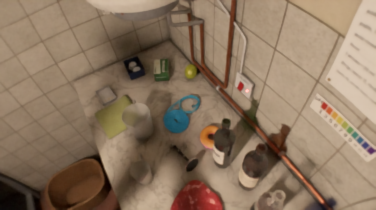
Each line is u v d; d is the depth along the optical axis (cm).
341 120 53.7
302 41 54.5
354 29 40.3
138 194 85.7
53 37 104.3
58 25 101.9
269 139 88.4
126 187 87.6
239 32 75.5
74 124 148.8
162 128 102.7
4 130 120.0
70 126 148.1
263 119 87.8
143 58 133.5
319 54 51.7
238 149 93.8
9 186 142.6
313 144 68.2
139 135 94.7
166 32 138.5
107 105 113.5
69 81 125.4
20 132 127.8
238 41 78.4
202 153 93.8
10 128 121.7
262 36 66.6
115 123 105.7
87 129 158.6
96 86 122.2
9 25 88.2
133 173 86.2
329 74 51.5
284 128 78.3
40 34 99.5
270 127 86.0
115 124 105.3
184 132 100.5
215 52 97.0
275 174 86.3
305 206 77.7
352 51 43.0
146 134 96.8
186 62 128.6
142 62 131.4
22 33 93.8
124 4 58.7
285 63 63.3
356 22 39.2
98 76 126.9
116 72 127.8
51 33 102.4
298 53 57.5
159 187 86.7
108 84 122.5
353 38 41.4
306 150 72.7
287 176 85.4
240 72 84.4
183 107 109.1
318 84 56.2
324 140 62.9
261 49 69.6
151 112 108.7
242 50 78.7
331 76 51.2
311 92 59.6
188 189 83.9
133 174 86.0
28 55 102.3
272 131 86.1
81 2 100.9
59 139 150.3
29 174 155.3
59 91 126.0
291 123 73.5
